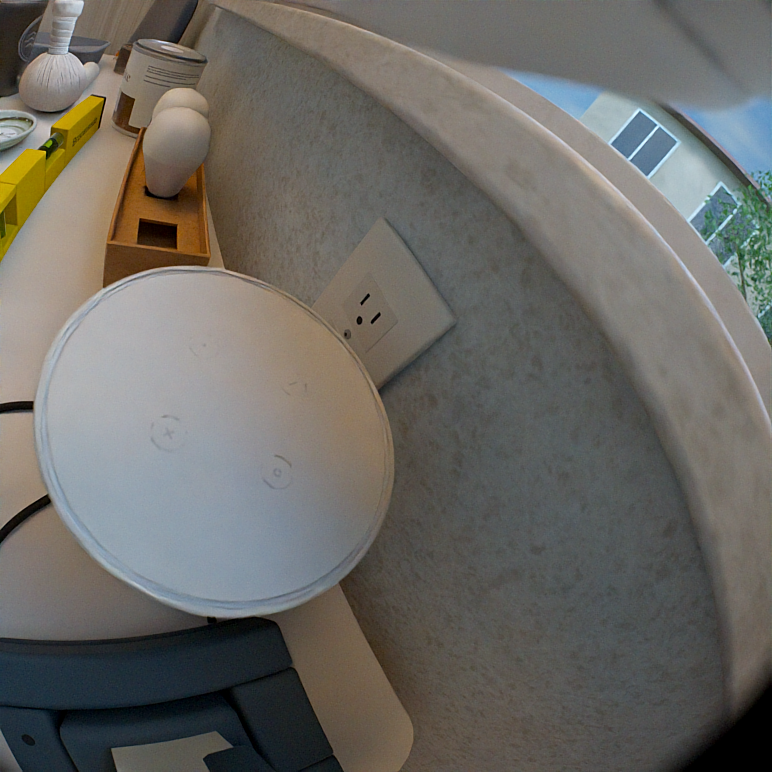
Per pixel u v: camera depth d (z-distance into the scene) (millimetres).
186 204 269
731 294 95
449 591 134
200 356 86
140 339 79
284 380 97
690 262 115
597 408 94
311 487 80
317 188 218
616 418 88
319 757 64
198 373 83
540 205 76
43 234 195
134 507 54
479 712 101
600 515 87
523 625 100
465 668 117
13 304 154
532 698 82
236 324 100
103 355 70
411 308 153
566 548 95
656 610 57
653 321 55
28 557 89
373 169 178
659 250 53
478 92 86
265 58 298
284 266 250
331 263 207
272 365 98
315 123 221
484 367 130
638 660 52
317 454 87
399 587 160
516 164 80
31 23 183
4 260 162
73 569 100
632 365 59
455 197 139
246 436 80
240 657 91
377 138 174
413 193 157
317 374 106
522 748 69
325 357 112
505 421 122
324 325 123
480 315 132
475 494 130
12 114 211
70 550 105
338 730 98
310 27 160
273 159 268
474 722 100
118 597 105
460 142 93
